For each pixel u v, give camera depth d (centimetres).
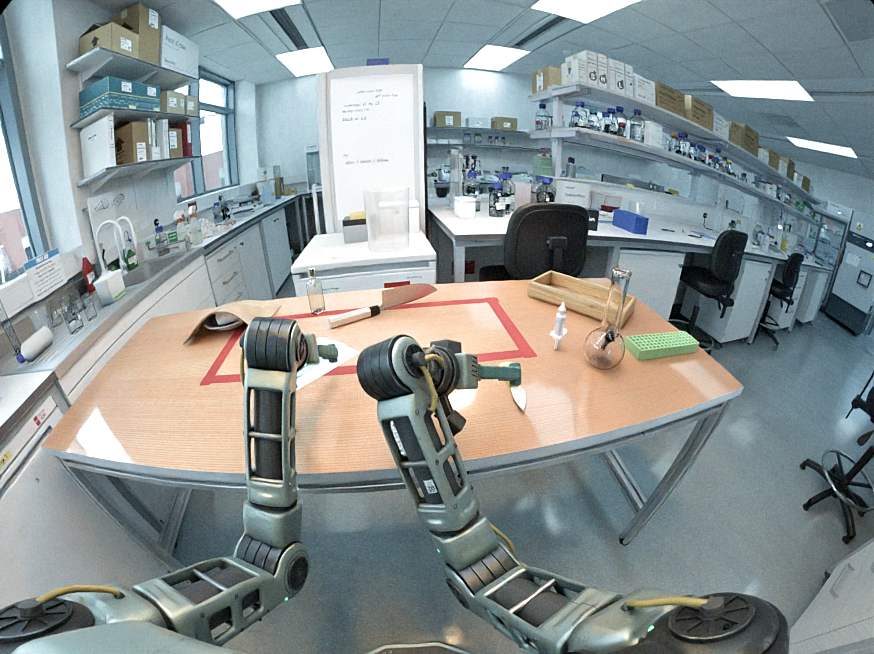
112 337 76.7
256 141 369.3
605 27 175.6
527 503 122.1
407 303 96.6
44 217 80.8
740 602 9.1
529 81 398.5
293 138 390.4
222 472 43.2
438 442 37.8
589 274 182.2
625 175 498.7
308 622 76.0
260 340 35.4
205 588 21.4
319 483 48.1
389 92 139.5
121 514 55.2
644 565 88.8
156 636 7.1
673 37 148.1
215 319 86.0
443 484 35.1
